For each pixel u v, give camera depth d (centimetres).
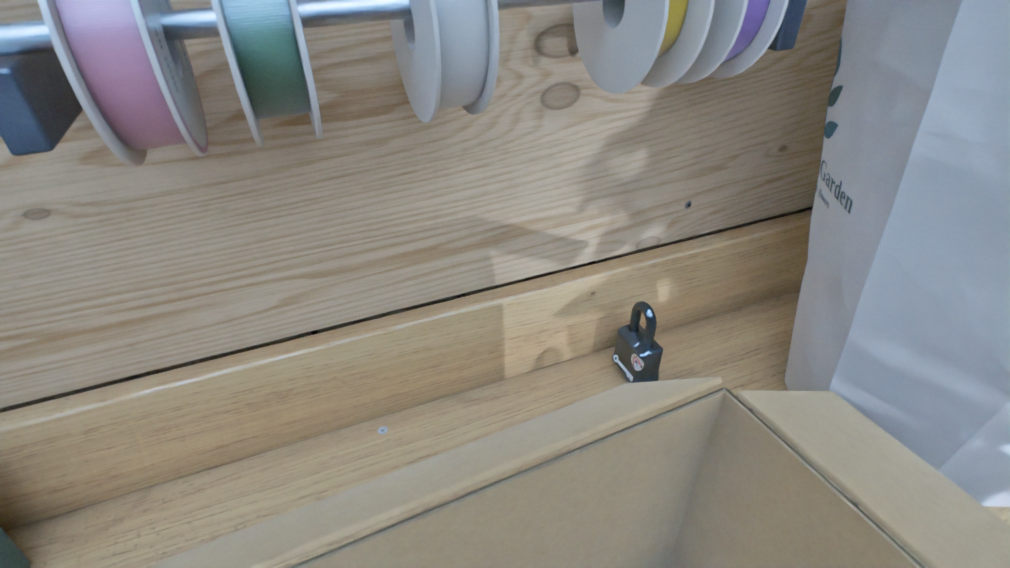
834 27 47.2
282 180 36.9
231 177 35.6
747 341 57.2
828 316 41.3
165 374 40.9
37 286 34.8
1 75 21.5
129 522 42.0
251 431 45.1
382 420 49.7
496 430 48.5
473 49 25.2
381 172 39.2
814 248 42.9
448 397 51.8
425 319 45.6
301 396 45.1
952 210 29.9
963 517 24.3
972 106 26.9
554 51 39.0
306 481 44.6
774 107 49.8
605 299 52.4
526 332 50.8
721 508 30.4
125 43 20.5
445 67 25.4
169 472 44.3
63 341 37.4
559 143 43.4
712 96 46.4
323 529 22.4
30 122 22.7
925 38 27.7
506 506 24.5
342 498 28.2
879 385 38.7
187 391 40.7
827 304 41.3
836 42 48.2
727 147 50.3
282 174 36.7
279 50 22.9
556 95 41.0
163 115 22.6
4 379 37.3
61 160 31.5
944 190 29.7
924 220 31.2
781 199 57.2
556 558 29.7
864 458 25.8
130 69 20.9
